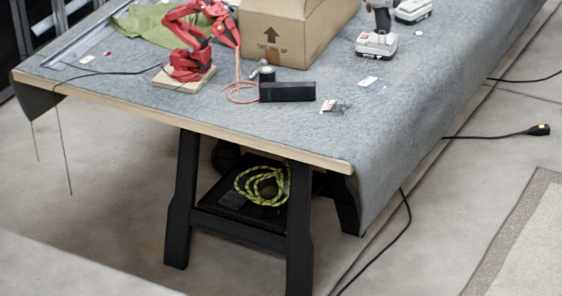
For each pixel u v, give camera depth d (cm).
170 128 466.8
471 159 440.3
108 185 435.6
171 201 385.7
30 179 440.9
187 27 333.2
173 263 393.4
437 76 342.8
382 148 316.0
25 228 415.5
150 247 403.6
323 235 405.3
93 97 340.4
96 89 339.7
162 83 338.1
